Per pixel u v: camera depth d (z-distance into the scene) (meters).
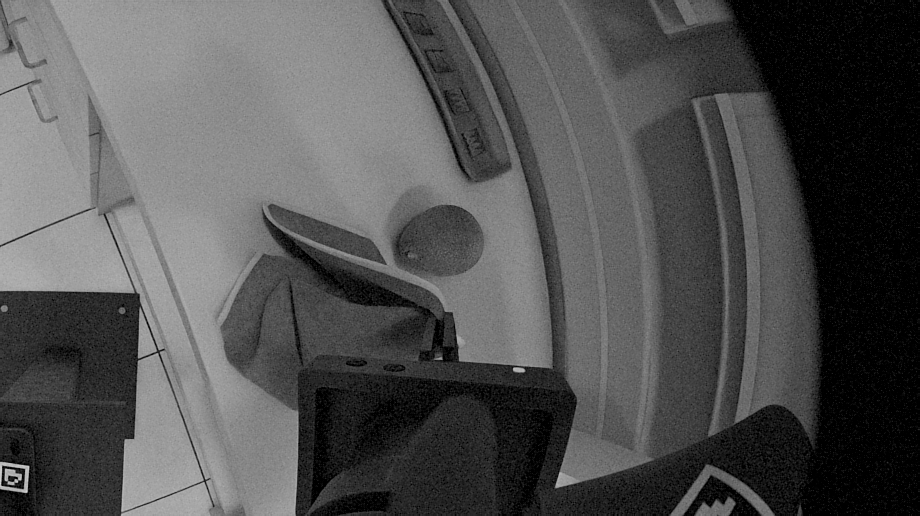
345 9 0.264
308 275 0.299
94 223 1.044
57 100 0.641
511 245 0.308
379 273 0.188
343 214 0.300
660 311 0.144
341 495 0.081
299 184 0.295
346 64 0.276
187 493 1.177
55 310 1.064
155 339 1.099
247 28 0.270
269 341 0.291
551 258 0.304
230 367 0.317
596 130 0.154
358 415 0.132
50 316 1.066
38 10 0.391
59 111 0.687
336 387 0.124
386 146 0.290
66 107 0.565
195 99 0.281
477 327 0.321
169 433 1.143
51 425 0.313
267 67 0.277
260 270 0.299
